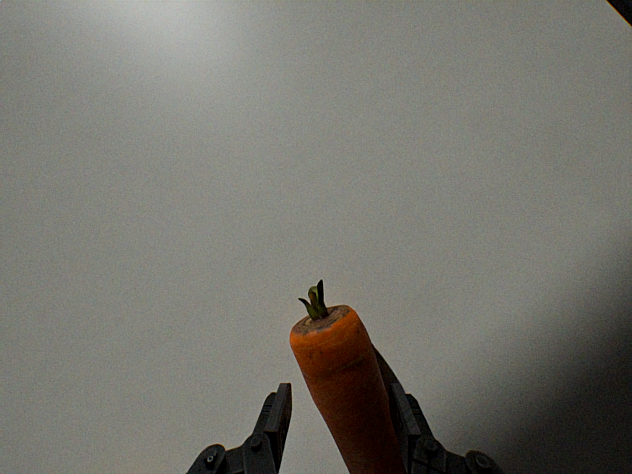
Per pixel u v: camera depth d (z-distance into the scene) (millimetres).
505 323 210
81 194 225
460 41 225
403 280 214
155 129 227
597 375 206
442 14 227
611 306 209
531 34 224
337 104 225
